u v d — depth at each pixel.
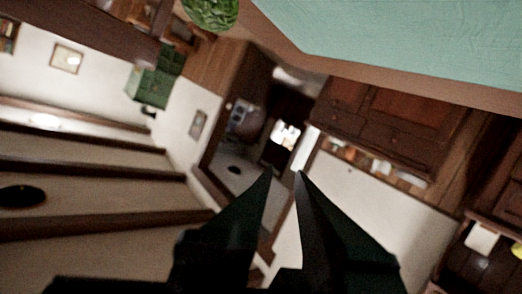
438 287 1.091
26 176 2.186
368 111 1.393
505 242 1.202
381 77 0.304
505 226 0.878
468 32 0.145
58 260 1.581
